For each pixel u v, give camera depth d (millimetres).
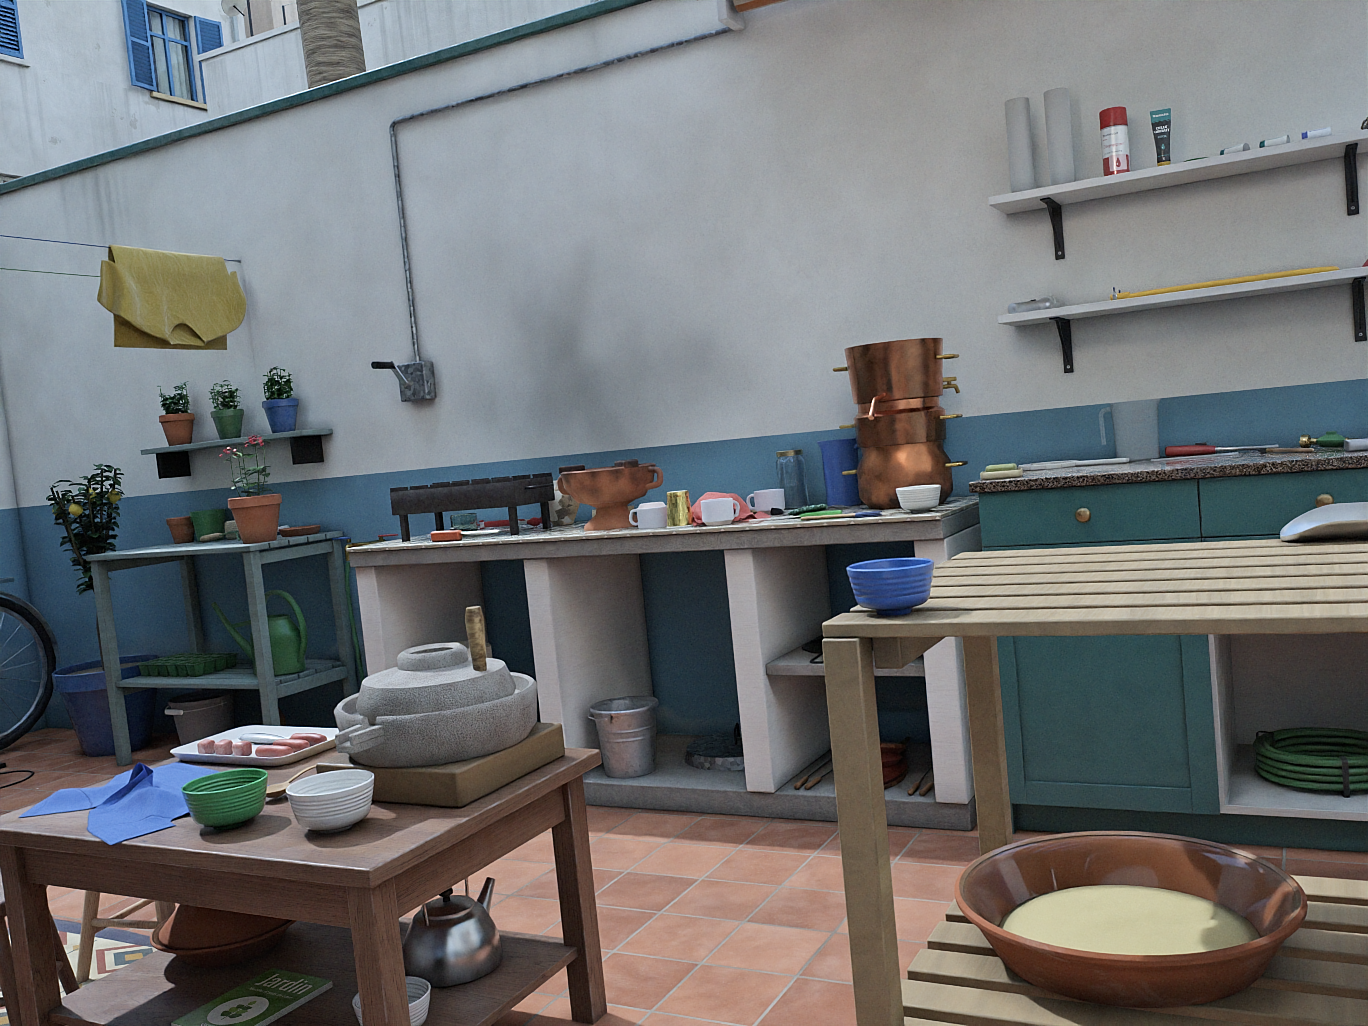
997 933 1297
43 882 2022
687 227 3660
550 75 3829
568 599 3481
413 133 4105
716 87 3568
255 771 1942
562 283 3889
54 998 2077
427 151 4085
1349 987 1256
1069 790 2766
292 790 1821
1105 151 2970
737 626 3129
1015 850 1540
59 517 4664
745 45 3512
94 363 4992
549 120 3848
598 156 3779
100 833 1905
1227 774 2735
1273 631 1027
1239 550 1451
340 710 1975
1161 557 1457
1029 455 3255
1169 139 2910
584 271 3846
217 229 4583
